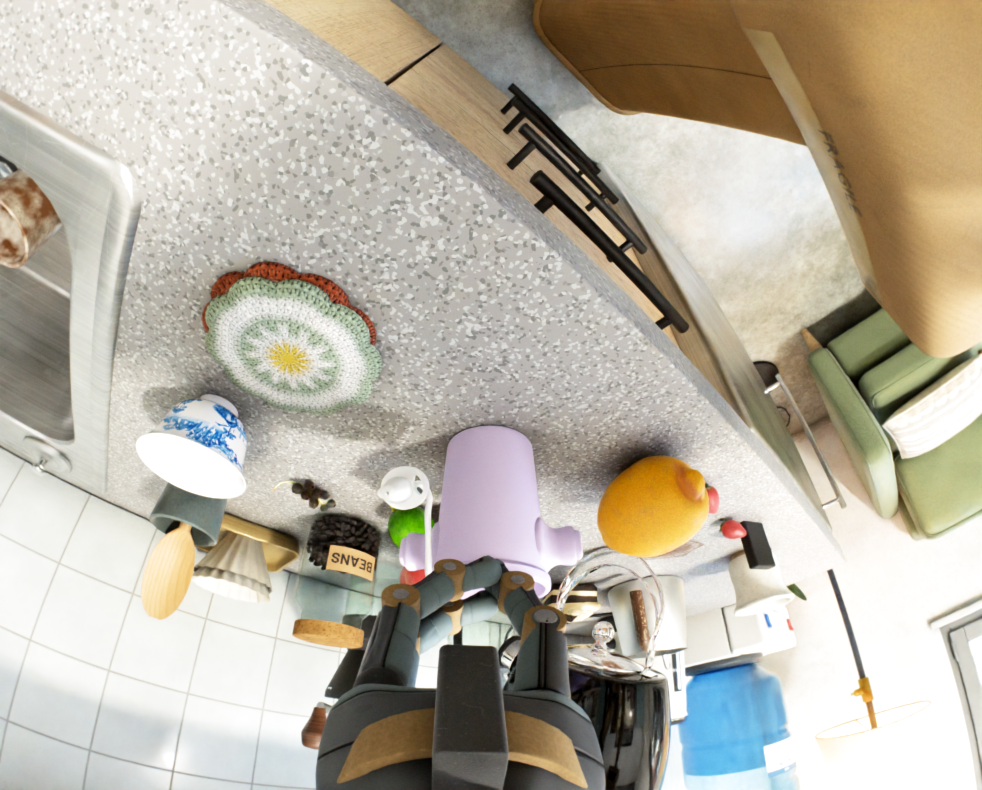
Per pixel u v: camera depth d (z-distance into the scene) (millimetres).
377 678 108
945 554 1077
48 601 325
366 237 189
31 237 254
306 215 179
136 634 382
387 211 180
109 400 279
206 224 179
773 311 1300
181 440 274
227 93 135
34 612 307
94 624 353
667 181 1001
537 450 317
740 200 1021
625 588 570
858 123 139
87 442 326
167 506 276
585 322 226
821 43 119
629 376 257
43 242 278
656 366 250
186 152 151
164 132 143
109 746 288
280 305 205
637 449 317
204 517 289
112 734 298
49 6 89
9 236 268
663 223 1093
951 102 98
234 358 232
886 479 1018
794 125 281
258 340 222
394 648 121
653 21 324
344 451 321
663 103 502
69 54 107
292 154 158
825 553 563
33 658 281
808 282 1201
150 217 173
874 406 1042
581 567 520
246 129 147
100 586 380
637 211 743
